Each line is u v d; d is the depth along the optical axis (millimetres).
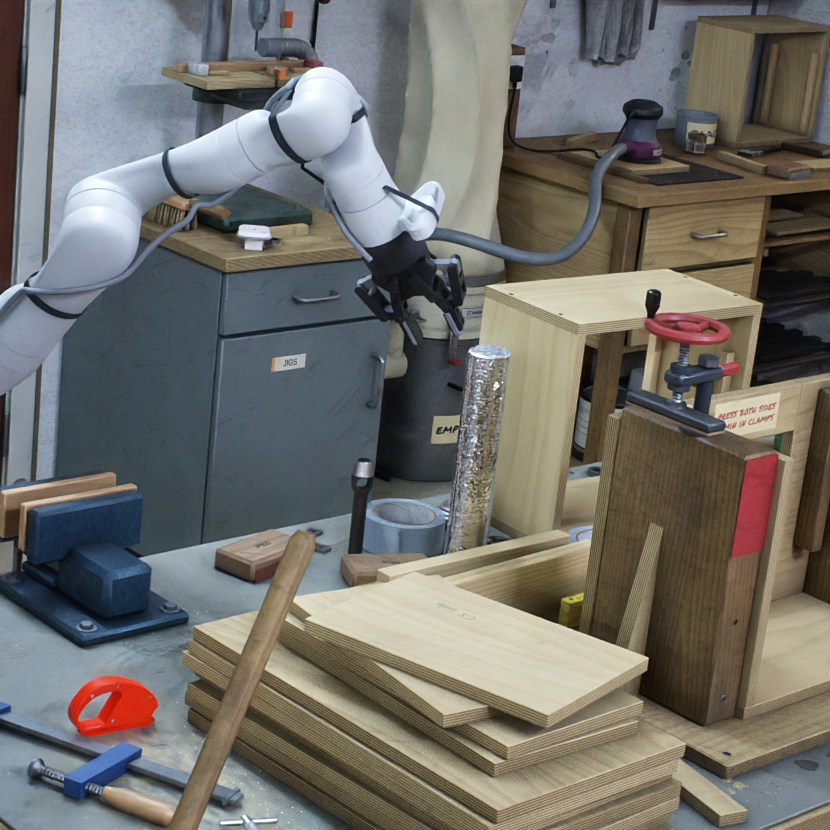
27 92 4559
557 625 2205
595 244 5180
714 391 3009
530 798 1971
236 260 4314
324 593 2261
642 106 5270
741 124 5750
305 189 5166
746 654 2372
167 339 4500
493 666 2092
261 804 2130
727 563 2303
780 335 5963
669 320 2300
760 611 2349
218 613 2564
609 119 5805
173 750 2219
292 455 4582
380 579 2546
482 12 4920
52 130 4643
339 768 2121
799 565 2718
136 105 4769
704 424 2252
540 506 2854
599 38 5572
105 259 2506
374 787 2083
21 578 2563
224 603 2594
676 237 5182
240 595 2623
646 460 2372
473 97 4978
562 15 5569
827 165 5610
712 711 2362
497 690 2041
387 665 2105
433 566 2576
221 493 4480
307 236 4549
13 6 4491
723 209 5270
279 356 4474
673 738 2121
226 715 1850
